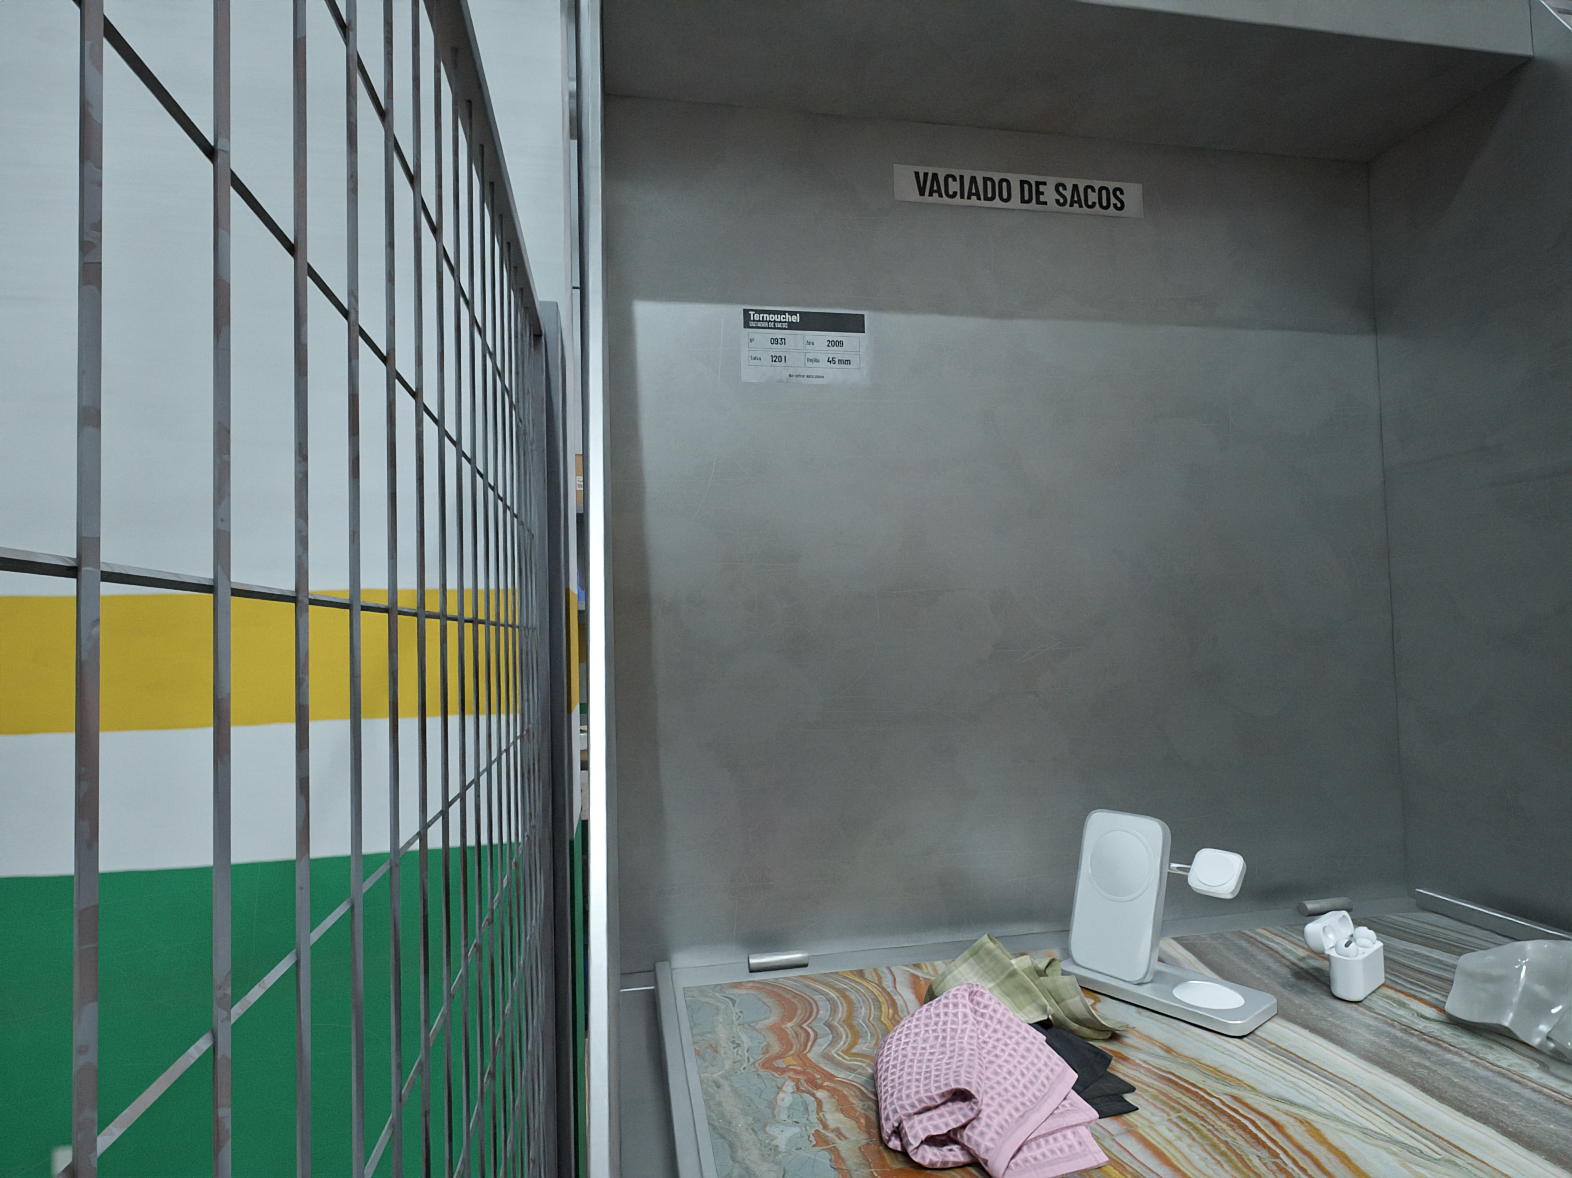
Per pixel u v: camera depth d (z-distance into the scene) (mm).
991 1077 475
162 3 990
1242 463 877
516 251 765
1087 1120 464
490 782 582
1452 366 832
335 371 1007
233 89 1000
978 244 833
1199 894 846
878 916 785
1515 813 781
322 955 977
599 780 274
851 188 811
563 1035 970
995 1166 427
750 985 687
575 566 1200
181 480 972
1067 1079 481
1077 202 854
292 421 996
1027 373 837
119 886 942
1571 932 737
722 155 789
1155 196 872
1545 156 746
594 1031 239
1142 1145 462
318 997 974
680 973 739
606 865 262
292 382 998
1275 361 890
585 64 1279
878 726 793
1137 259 865
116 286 968
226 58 199
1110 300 857
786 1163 454
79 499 145
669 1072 521
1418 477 869
